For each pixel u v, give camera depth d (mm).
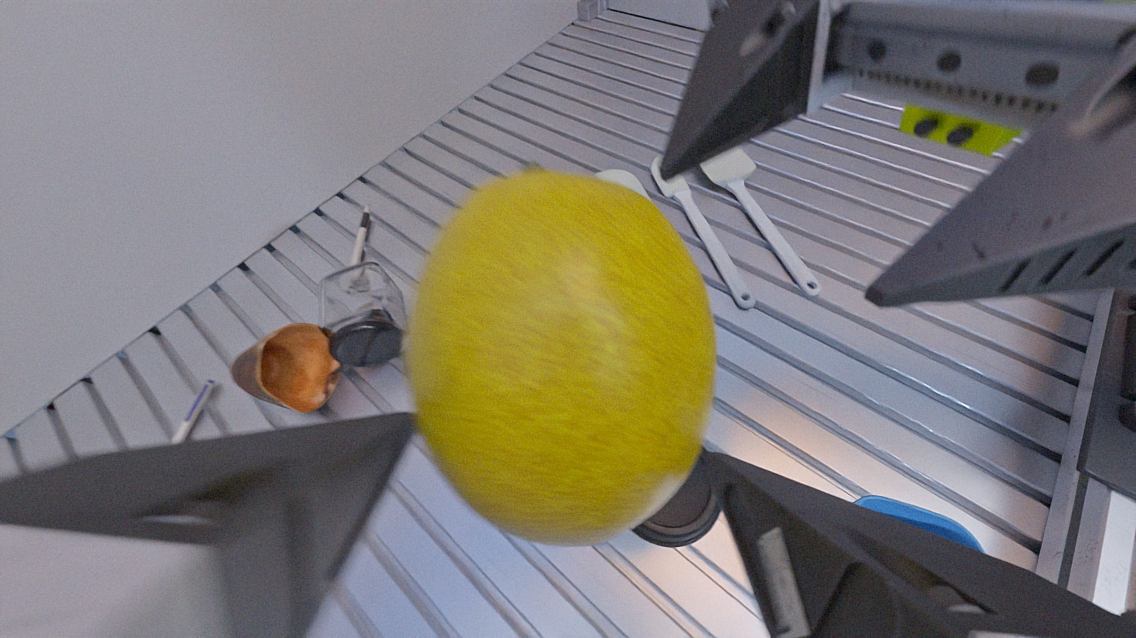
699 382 80
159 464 54
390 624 291
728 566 288
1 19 294
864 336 366
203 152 420
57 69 324
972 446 311
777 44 118
